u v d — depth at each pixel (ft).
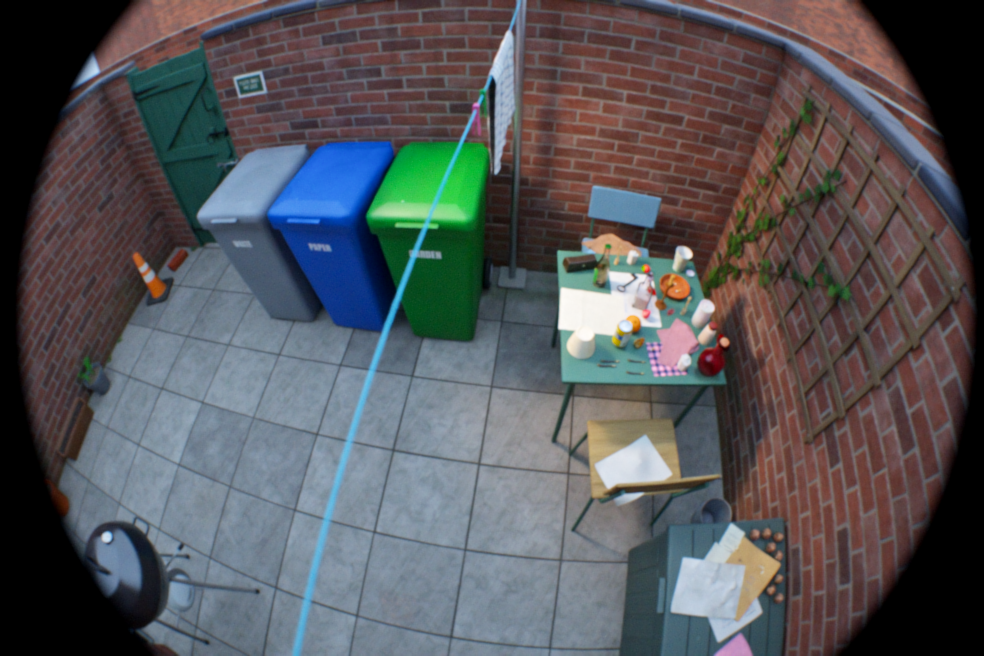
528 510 6.446
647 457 5.441
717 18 4.628
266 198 6.125
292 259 7.369
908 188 2.600
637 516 6.303
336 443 7.099
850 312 3.672
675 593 3.864
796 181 4.944
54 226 5.563
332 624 5.092
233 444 6.924
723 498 6.369
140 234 8.840
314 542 5.950
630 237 8.496
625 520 6.275
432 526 6.261
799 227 4.986
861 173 3.419
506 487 6.695
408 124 7.112
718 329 7.880
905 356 2.697
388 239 6.123
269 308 8.375
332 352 8.287
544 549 6.032
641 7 4.827
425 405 7.617
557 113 6.616
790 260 5.152
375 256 7.224
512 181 7.434
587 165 7.347
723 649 3.303
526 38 5.628
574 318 5.833
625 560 5.848
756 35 4.619
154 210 9.252
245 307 9.011
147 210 8.952
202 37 5.409
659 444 5.588
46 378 5.586
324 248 6.487
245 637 4.668
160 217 9.582
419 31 5.668
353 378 7.931
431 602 5.467
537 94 6.396
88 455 6.213
